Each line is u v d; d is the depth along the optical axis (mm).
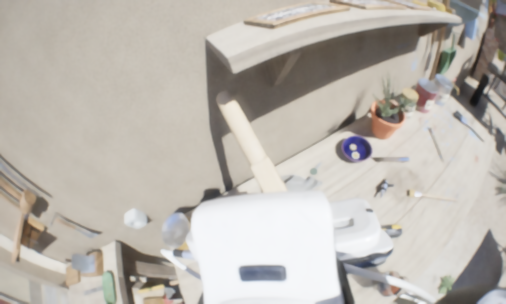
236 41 180
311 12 177
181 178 496
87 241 497
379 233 118
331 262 61
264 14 226
